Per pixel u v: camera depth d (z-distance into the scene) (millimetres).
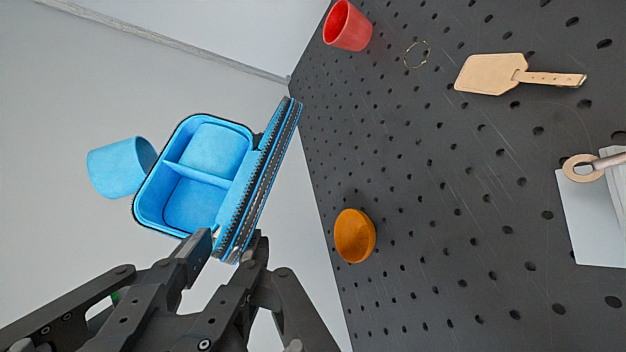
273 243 624
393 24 580
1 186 423
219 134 256
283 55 958
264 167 154
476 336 370
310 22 874
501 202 362
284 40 909
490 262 365
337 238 598
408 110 518
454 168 425
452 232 416
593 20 302
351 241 595
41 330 91
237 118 800
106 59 669
